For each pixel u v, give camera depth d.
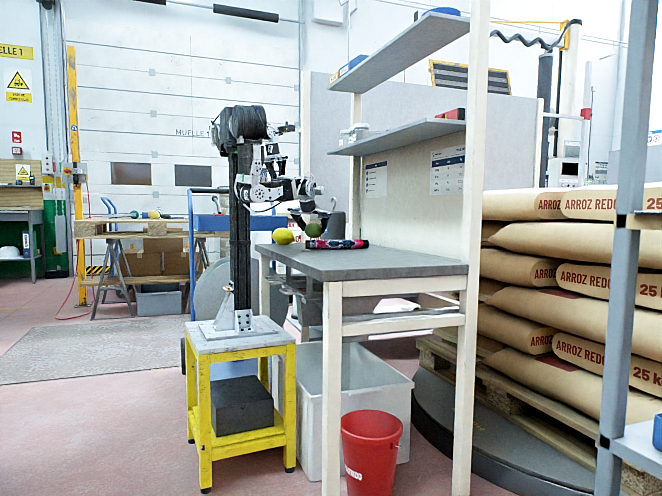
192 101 6.136
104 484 1.456
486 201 1.874
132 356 2.703
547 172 8.492
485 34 1.221
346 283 1.156
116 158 5.883
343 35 6.849
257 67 6.391
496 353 1.846
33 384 2.272
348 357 2.094
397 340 3.100
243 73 6.332
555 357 1.703
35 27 5.492
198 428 1.411
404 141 1.590
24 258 5.245
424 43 1.404
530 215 1.666
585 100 3.117
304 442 1.517
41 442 1.712
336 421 1.180
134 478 1.489
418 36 1.348
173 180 6.152
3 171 5.508
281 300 2.205
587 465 1.433
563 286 1.615
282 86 6.564
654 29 0.690
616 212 0.735
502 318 1.832
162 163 6.082
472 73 1.240
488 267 1.873
